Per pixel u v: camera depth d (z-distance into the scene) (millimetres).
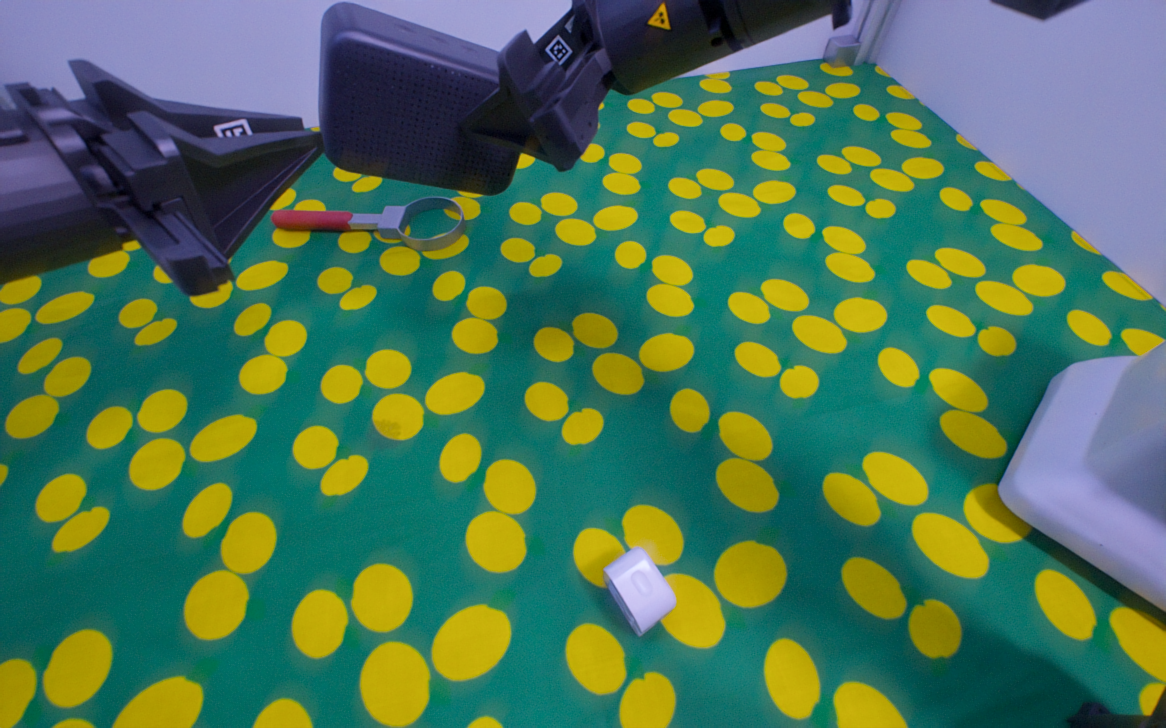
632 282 571
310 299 568
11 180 171
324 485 438
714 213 637
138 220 192
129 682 355
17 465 457
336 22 255
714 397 479
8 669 362
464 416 474
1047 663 348
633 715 337
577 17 236
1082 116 571
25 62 643
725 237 611
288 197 680
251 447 461
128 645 369
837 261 582
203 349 530
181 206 194
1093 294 542
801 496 421
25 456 462
